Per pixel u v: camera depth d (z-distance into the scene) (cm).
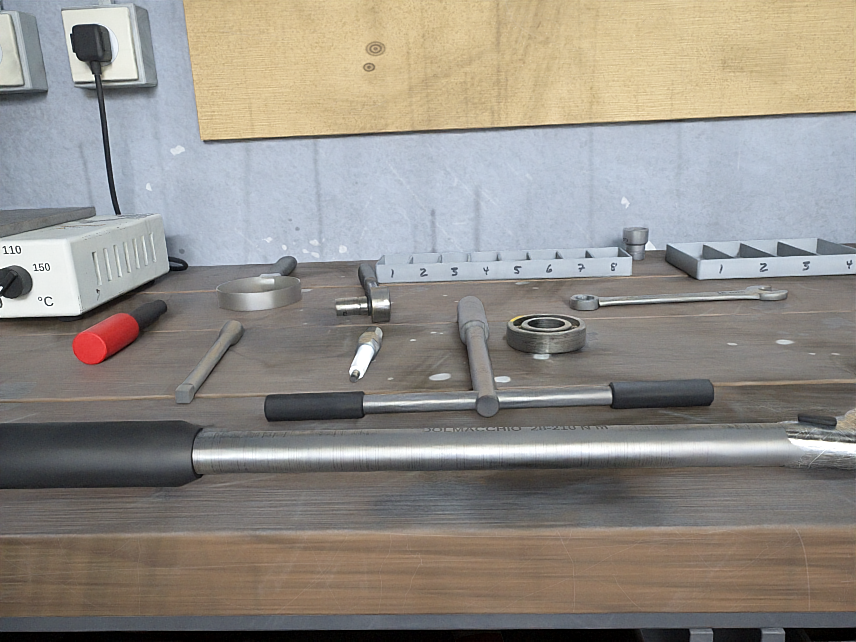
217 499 33.4
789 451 32.7
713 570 29.8
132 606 31.7
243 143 92.8
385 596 30.9
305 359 53.8
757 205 91.9
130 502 33.5
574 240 94.3
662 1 84.3
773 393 43.2
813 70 85.7
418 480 34.4
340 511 31.9
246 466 33.7
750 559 29.5
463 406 41.4
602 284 74.8
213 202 95.1
